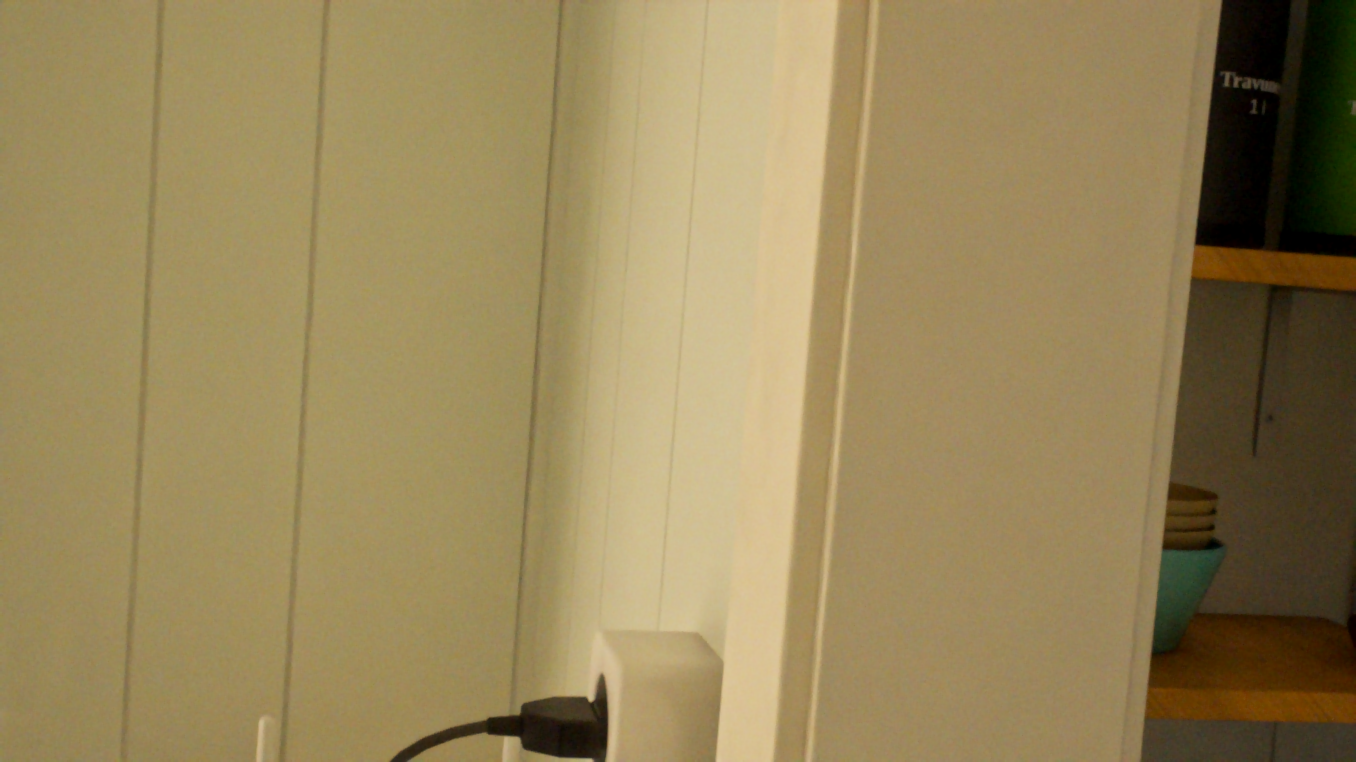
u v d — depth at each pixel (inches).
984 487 19.58
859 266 18.96
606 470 34.93
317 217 41.98
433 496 43.33
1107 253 19.60
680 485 27.67
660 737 23.50
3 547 41.18
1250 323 47.87
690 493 26.89
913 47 18.83
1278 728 49.09
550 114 42.94
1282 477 48.61
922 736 19.74
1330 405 48.70
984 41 19.00
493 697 44.24
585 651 36.21
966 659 19.76
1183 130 19.64
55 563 41.48
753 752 20.45
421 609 43.57
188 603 42.28
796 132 20.18
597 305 37.41
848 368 19.07
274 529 42.54
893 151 18.91
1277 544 48.81
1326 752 49.52
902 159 18.94
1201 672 41.10
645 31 33.43
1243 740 48.89
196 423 41.85
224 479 42.14
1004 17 19.02
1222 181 40.53
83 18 40.30
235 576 42.46
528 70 42.70
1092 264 19.58
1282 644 45.03
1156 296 19.80
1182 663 41.88
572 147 42.94
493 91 42.56
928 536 19.49
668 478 28.66
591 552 36.21
